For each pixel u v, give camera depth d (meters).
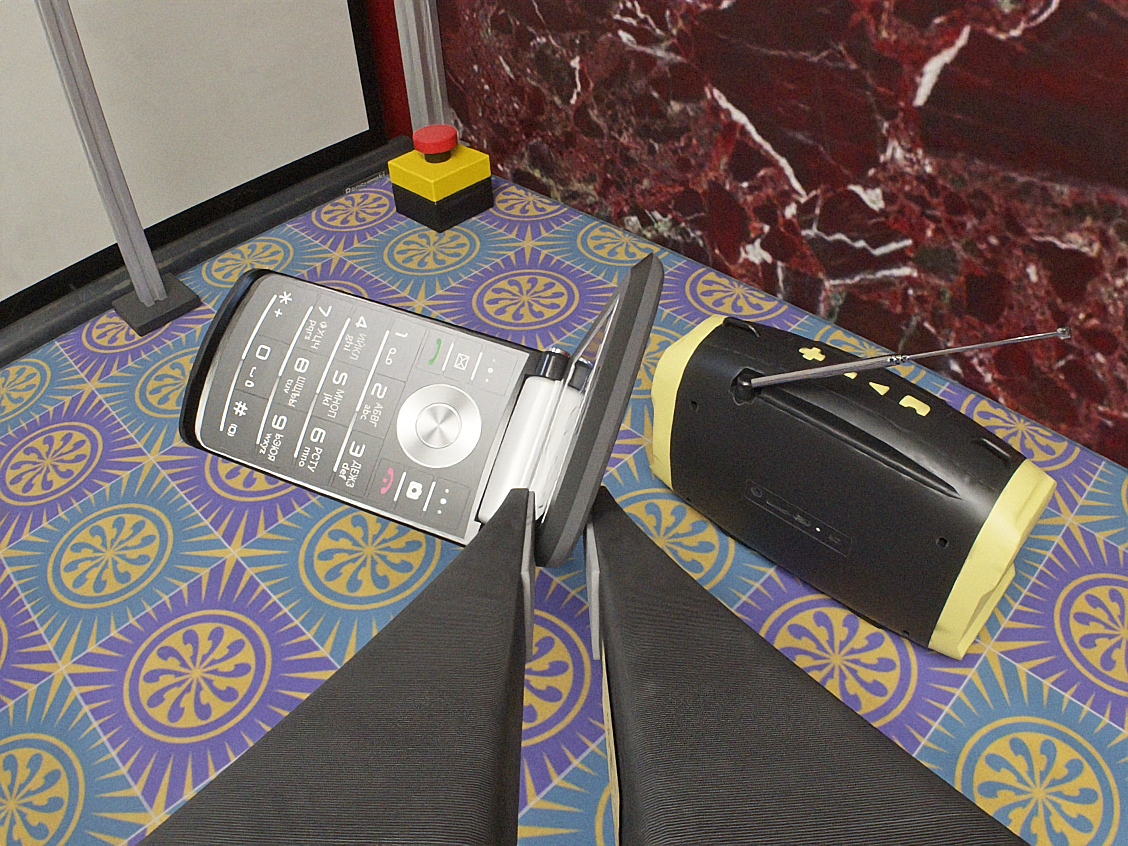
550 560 0.146
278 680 0.447
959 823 0.065
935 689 0.423
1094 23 0.405
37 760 0.410
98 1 0.751
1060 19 0.418
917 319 0.597
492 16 0.744
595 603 0.129
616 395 0.144
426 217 0.783
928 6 0.470
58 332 0.861
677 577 0.122
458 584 0.122
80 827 0.383
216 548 0.517
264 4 0.881
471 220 0.799
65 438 0.600
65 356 0.678
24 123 0.756
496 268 0.734
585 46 0.686
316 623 0.474
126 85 0.815
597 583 0.129
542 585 0.487
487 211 0.810
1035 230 0.496
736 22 0.574
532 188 0.835
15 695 0.439
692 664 0.096
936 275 0.567
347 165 1.057
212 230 0.959
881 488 0.380
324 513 0.535
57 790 0.397
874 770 0.073
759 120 0.606
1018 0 0.429
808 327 0.653
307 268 0.753
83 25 0.752
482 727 0.084
